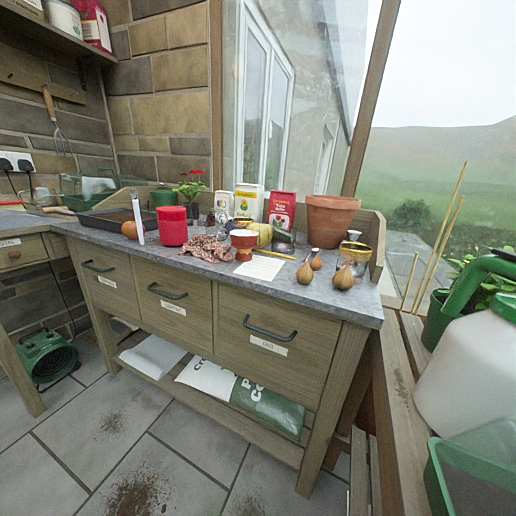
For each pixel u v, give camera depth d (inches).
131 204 42.70
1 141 36.89
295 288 18.82
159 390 43.56
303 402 23.89
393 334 18.58
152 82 42.96
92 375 45.61
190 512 28.31
